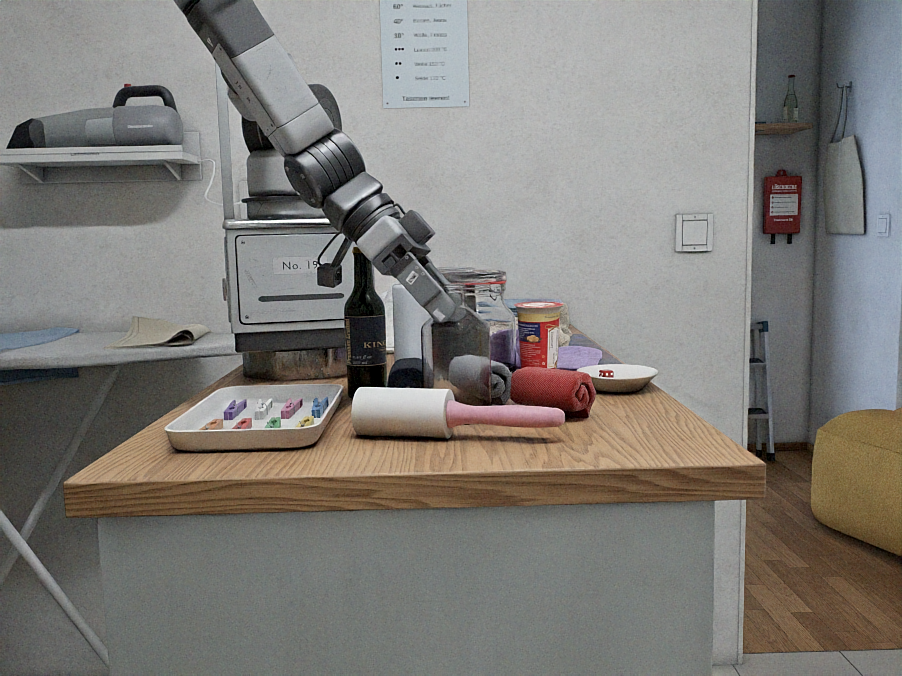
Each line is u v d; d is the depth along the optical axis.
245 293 1.147
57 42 1.861
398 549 0.765
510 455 0.784
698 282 1.953
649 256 1.943
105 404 1.969
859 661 2.077
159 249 1.924
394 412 0.841
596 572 0.771
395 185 1.913
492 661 0.780
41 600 2.029
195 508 0.736
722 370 1.981
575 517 0.763
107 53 1.866
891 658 2.088
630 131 1.905
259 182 1.185
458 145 1.904
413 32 1.867
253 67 0.888
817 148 3.845
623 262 1.944
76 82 1.873
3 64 1.866
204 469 0.761
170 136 1.781
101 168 1.890
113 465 0.782
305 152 0.921
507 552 0.767
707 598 0.776
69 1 1.850
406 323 1.092
